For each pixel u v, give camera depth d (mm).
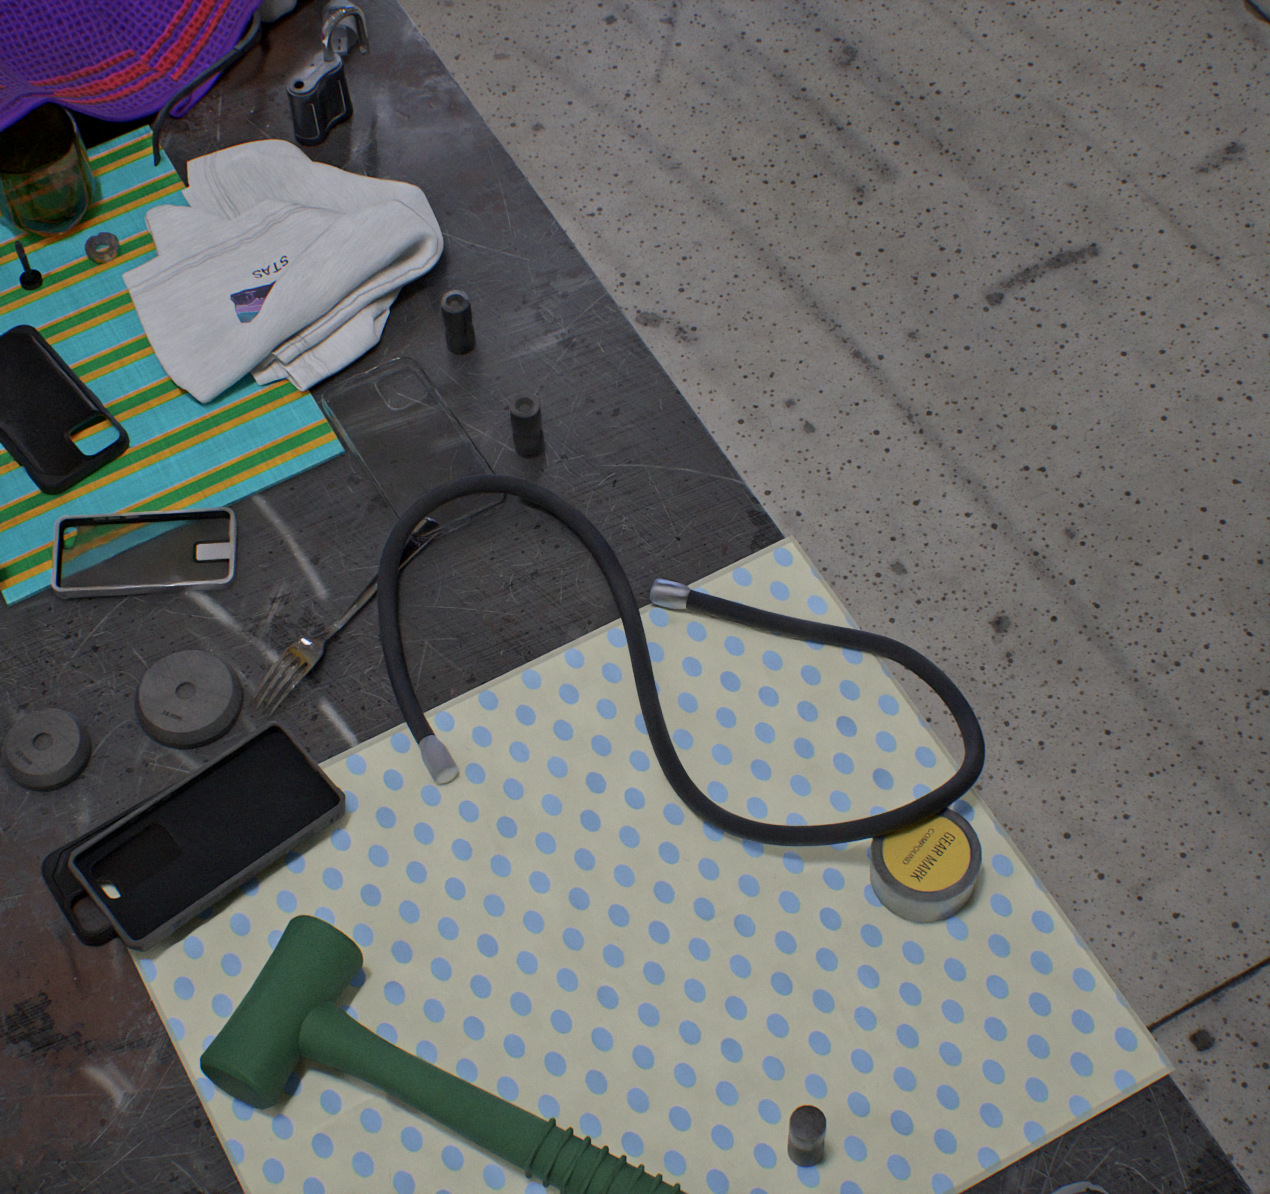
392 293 1775
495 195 1838
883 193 2962
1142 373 2796
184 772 1574
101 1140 1439
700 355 2835
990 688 2575
